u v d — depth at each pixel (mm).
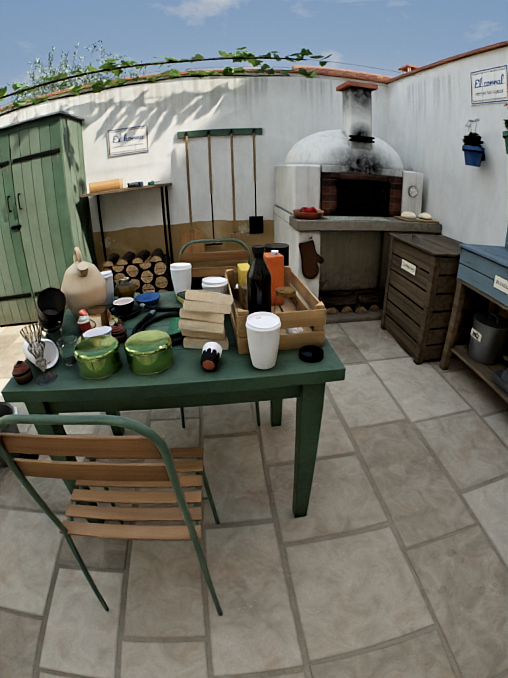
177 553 1163
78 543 1155
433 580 977
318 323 1029
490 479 1362
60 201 2687
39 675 619
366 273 3529
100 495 889
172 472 616
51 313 1212
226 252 1799
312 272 2706
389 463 1550
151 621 895
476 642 706
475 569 973
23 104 2502
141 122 2976
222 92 2946
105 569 1069
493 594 854
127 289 1385
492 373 1859
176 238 3554
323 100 3072
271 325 907
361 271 3513
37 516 1243
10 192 2557
